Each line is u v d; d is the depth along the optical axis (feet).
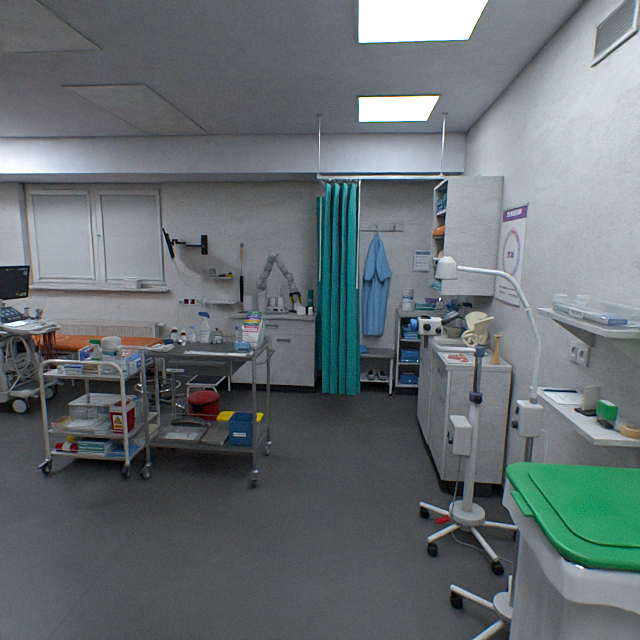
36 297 16.966
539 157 7.500
